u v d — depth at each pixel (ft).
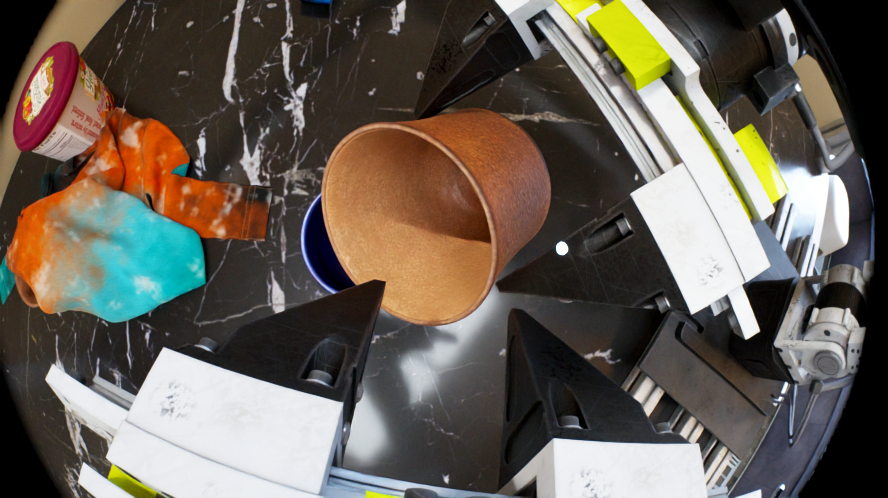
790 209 1.246
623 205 0.405
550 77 1.266
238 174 1.131
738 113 1.362
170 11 1.157
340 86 1.189
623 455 0.254
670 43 0.342
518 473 0.304
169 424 0.212
